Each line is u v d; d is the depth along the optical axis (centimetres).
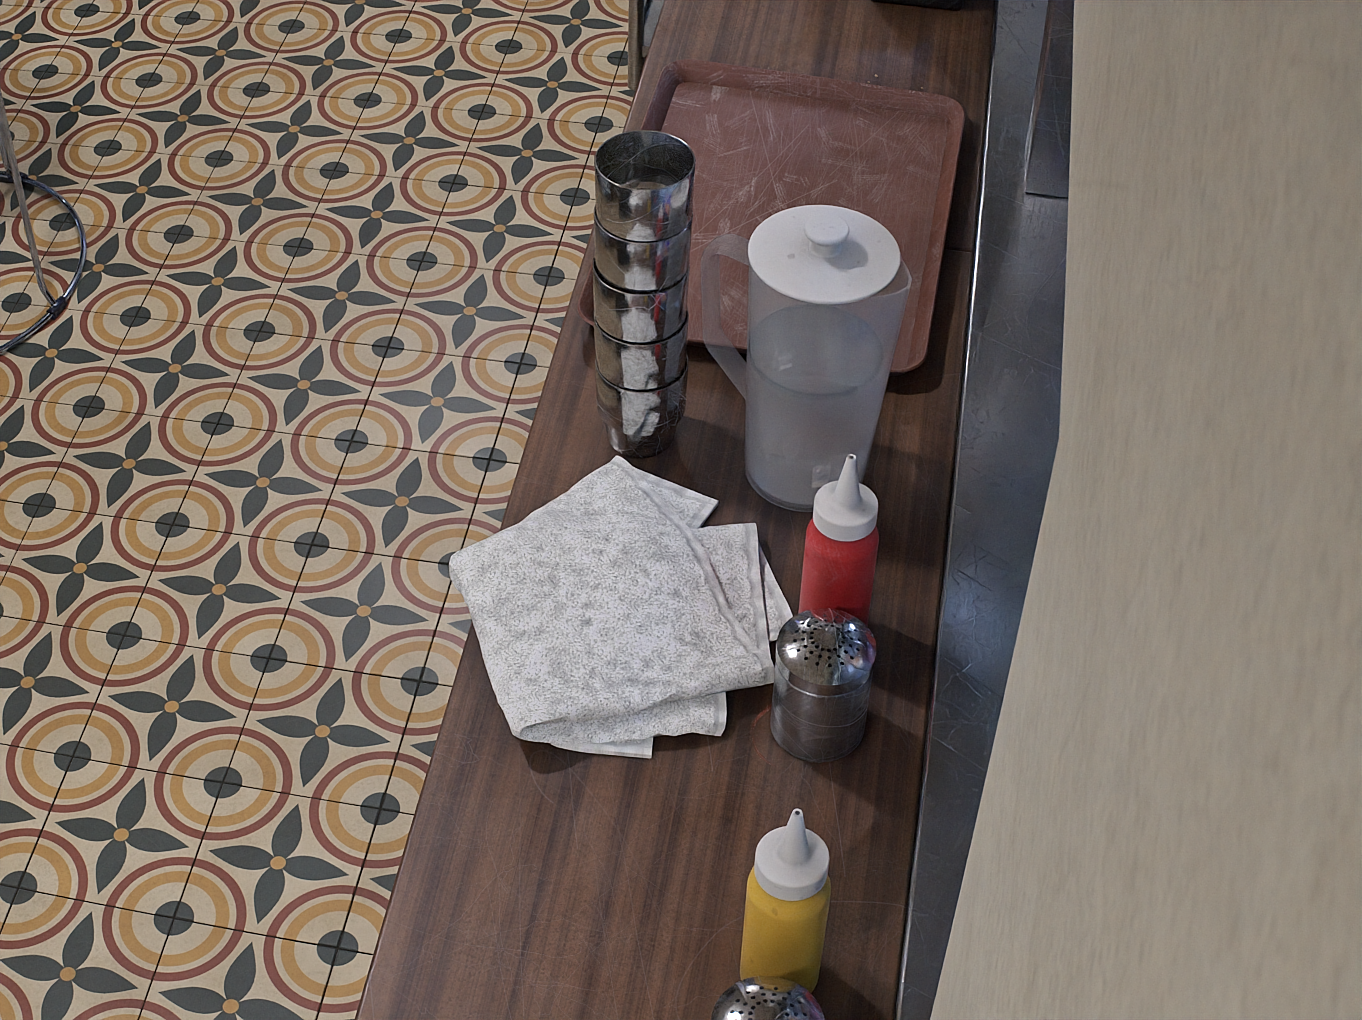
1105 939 40.0
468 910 138.0
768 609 156.2
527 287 314.7
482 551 155.0
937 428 171.4
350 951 234.1
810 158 195.9
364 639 266.2
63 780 249.0
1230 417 33.6
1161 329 44.3
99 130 340.9
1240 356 33.4
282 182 331.5
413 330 307.3
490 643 150.6
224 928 235.5
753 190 192.2
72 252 318.4
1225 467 33.5
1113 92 62.9
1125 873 38.6
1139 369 47.6
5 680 259.3
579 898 139.0
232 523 279.5
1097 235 63.0
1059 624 59.4
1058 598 60.8
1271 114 32.8
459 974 134.6
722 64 203.2
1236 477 32.3
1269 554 28.7
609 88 351.5
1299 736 25.0
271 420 293.4
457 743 147.7
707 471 167.2
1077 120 77.2
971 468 166.6
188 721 256.0
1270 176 32.3
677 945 136.7
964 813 143.2
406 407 296.0
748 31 211.2
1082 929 43.9
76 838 243.0
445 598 271.6
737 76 203.1
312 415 294.3
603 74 354.3
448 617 269.2
